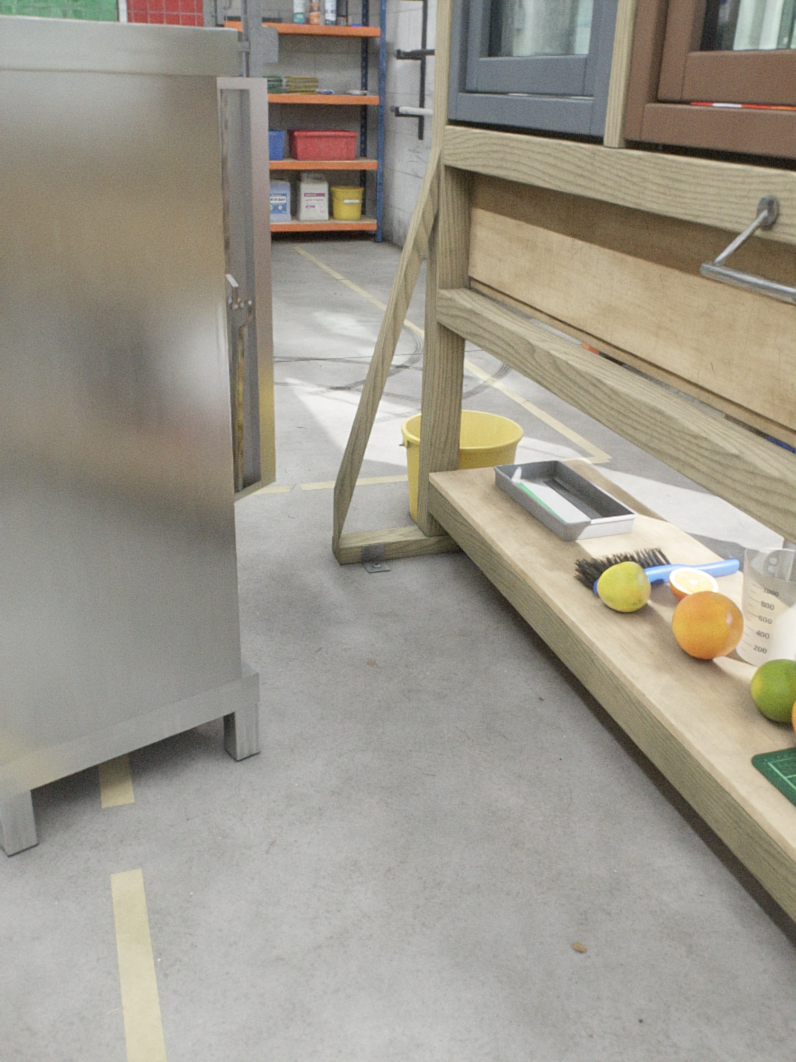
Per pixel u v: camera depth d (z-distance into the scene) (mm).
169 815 1447
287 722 1662
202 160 1190
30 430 1173
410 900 1308
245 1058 1092
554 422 3172
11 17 1014
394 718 1680
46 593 1258
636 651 1510
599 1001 1171
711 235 1261
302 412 3203
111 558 1298
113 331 1194
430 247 2026
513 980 1196
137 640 1366
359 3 6325
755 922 1289
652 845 1415
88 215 1130
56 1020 1130
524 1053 1106
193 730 1636
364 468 2756
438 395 2111
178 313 1238
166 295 1220
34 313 1130
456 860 1378
